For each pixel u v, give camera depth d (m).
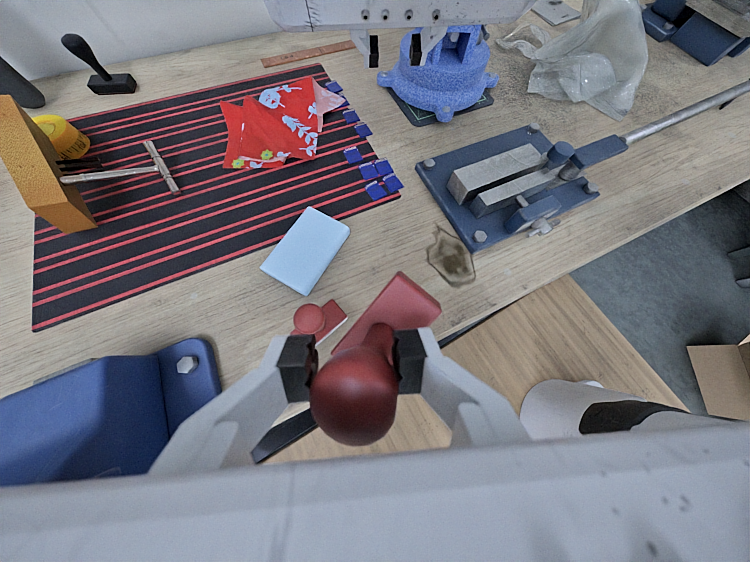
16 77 0.343
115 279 0.284
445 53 0.381
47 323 0.263
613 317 1.214
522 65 0.483
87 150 0.352
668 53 0.524
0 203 0.316
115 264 0.291
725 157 0.412
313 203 0.337
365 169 0.360
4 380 0.243
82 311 0.269
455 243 0.324
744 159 0.412
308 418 0.864
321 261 0.284
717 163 0.406
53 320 0.265
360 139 0.386
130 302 0.277
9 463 0.160
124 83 0.386
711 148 0.419
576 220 0.349
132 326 0.267
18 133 0.259
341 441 0.070
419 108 0.417
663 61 0.512
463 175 0.312
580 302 0.411
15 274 0.283
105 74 0.378
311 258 0.285
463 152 0.369
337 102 0.411
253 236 0.314
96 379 0.185
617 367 0.374
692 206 0.369
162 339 0.264
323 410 0.067
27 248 0.295
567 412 0.289
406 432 0.330
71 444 0.160
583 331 0.393
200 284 0.288
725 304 1.269
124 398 0.194
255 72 0.437
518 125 0.417
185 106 0.395
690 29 0.512
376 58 0.217
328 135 0.386
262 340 0.268
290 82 0.429
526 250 0.327
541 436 0.306
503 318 0.394
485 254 0.321
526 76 0.470
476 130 0.408
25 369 0.247
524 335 0.386
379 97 0.427
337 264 0.306
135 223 0.313
